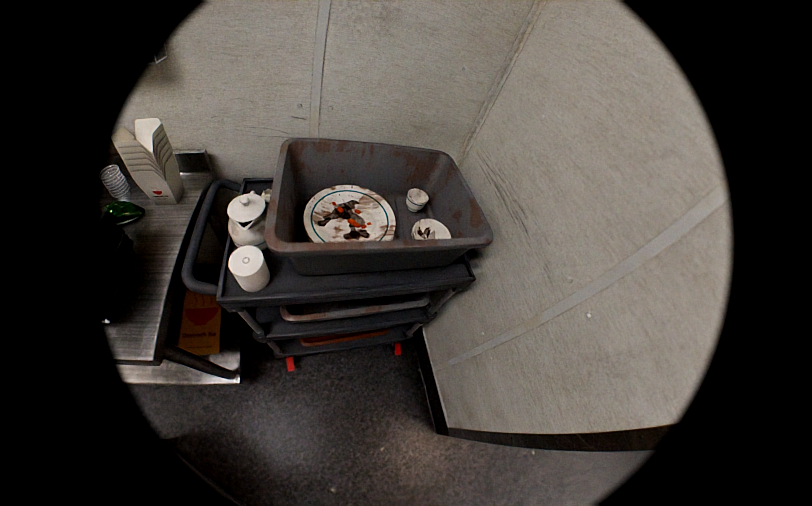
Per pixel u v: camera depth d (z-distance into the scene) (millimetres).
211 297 952
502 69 631
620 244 385
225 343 868
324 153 663
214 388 903
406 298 996
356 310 774
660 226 312
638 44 289
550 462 1104
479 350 813
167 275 430
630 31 294
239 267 456
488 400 753
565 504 941
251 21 388
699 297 249
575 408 445
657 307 313
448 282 682
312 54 498
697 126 235
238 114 560
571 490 1001
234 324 929
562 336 506
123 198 479
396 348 1235
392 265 622
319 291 554
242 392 945
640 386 321
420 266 672
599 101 393
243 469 741
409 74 606
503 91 663
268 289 527
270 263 567
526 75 568
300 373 1099
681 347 266
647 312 329
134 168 391
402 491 881
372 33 492
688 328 260
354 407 1080
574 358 469
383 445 1002
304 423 961
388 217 721
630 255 366
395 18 472
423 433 1087
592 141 424
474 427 818
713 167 223
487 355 774
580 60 412
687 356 254
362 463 923
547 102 519
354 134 728
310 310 844
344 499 797
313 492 780
